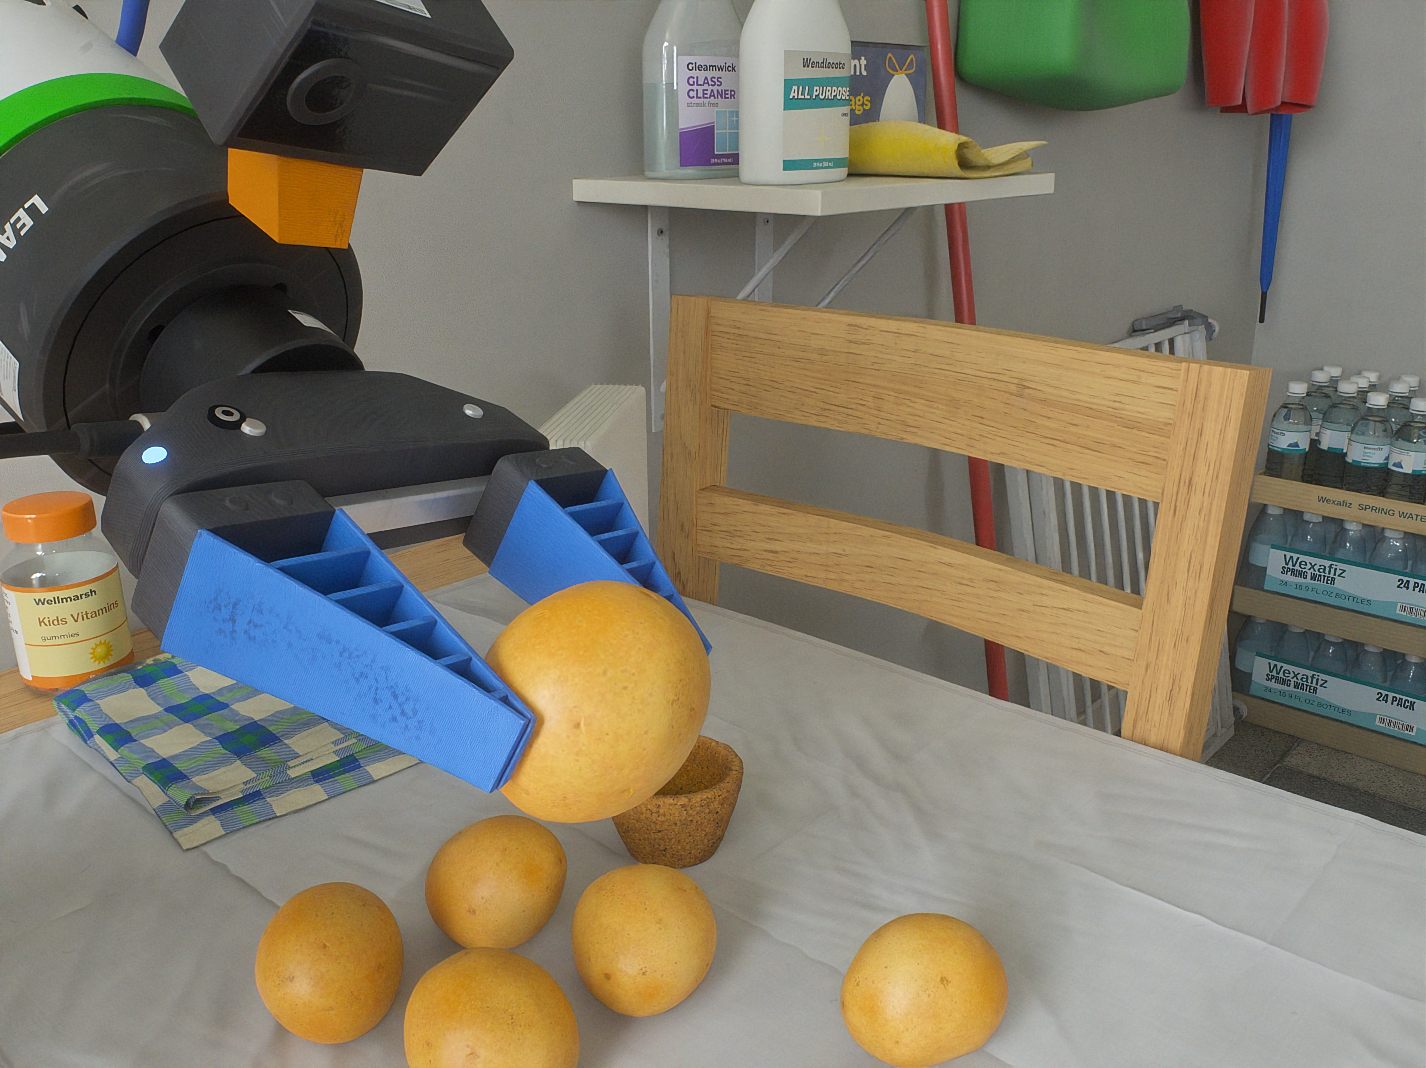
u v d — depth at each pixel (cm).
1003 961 48.7
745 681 72.9
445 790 61.2
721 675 73.6
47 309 29.4
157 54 75.1
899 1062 41.2
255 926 50.8
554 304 103.4
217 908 52.0
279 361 30.9
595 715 25.4
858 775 62.4
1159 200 189.9
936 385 75.4
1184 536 63.8
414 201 91.1
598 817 27.2
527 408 103.7
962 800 60.1
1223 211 210.7
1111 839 56.8
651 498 117.8
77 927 50.7
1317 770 210.0
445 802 60.1
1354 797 201.6
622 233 107.4
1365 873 54.1
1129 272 187.4
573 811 26.6
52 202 30.1
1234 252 218.8
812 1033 44.9
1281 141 207.6
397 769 62.8
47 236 29.8
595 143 102.9
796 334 81.0
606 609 26.6
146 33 74.3
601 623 26.3
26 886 53.4
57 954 49.1
